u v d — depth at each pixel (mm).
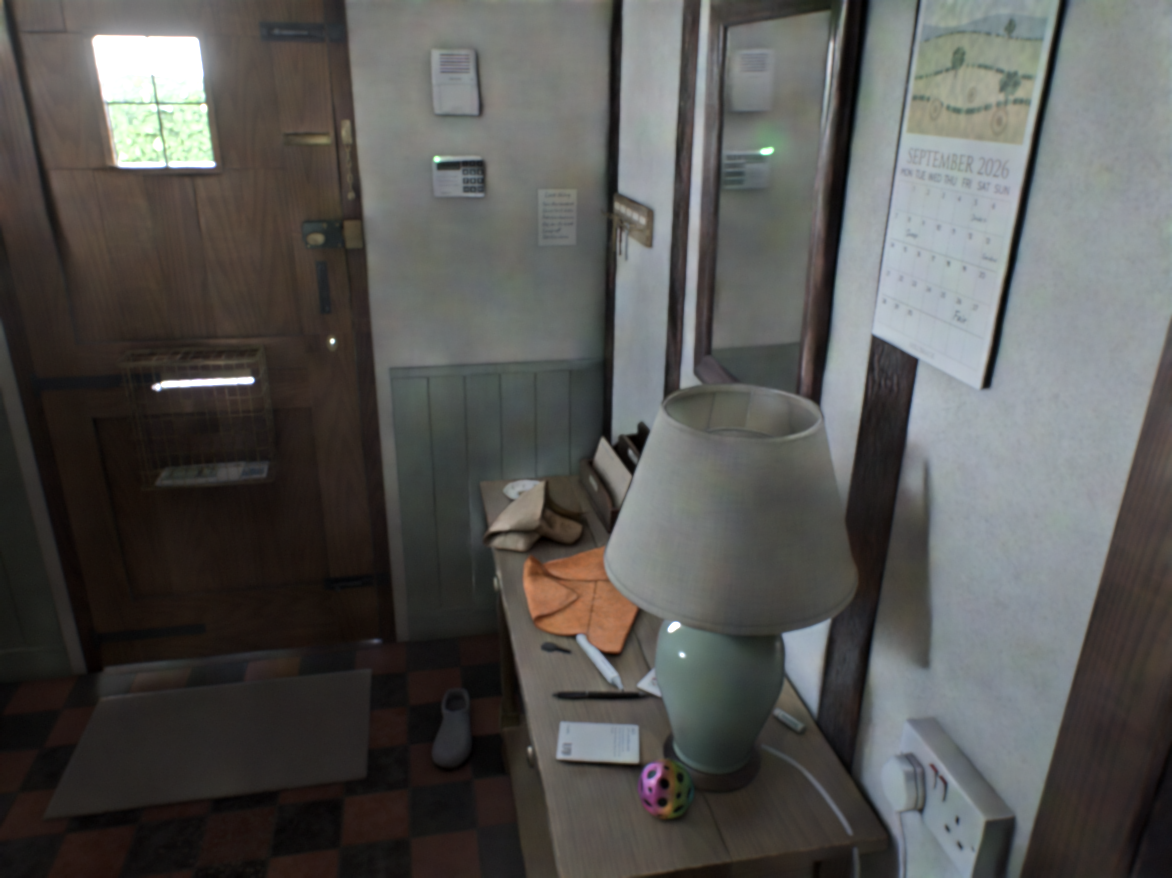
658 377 2022
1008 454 834
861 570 1121
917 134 933
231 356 2369
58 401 2328
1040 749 816
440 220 2345
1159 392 643
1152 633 663
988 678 886
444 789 2226
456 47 2195
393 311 2411
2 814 2134
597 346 2562
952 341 892
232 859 2019
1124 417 694
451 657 2735
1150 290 663
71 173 2154
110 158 2149
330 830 2100
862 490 1106
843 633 1180
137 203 2206
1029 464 806
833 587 976
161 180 2197
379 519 2631
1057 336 761
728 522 933
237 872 1986
